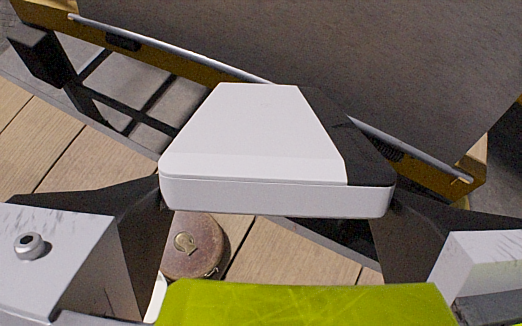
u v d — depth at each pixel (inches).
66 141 21.28
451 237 2.28
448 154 20.28
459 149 19.43
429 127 19.59
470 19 13.01
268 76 23.57
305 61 20.89
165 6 22.58
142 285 3.05
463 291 2.06
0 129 21.72
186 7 21.81
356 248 46.19
